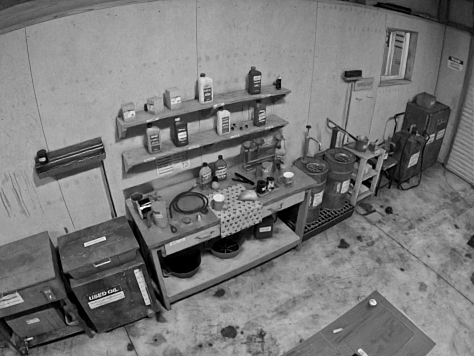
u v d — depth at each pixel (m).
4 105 1.637
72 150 2.085
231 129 2.663
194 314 2.641
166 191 2.660
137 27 1.911
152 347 2.325
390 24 3.208
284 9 2.424
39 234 2.133
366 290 2.824
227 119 2.510
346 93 3.367
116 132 2.225
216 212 2.441
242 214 2.470
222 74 2.461
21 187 1.969
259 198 2.595
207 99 2.322
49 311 2.052
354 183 4.056
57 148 2.015
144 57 2.055
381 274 2.981
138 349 2.294
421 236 3.423
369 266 3.086
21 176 1.935
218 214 2.421
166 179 2.670
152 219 2.358
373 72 3.453
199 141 2.476
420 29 3.590
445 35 4.013
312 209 3.317
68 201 2.256
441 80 4.426
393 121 4.231
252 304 2.746
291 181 2.683
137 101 2.198
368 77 3.446
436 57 4.174
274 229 3.283
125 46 1.938
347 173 3.350
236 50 2.411
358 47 3.113
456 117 4.392
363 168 3.614
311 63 2.884
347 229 3.582
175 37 2.097
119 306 2.285
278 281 2.972
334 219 3.544
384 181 4.194
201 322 2.572
